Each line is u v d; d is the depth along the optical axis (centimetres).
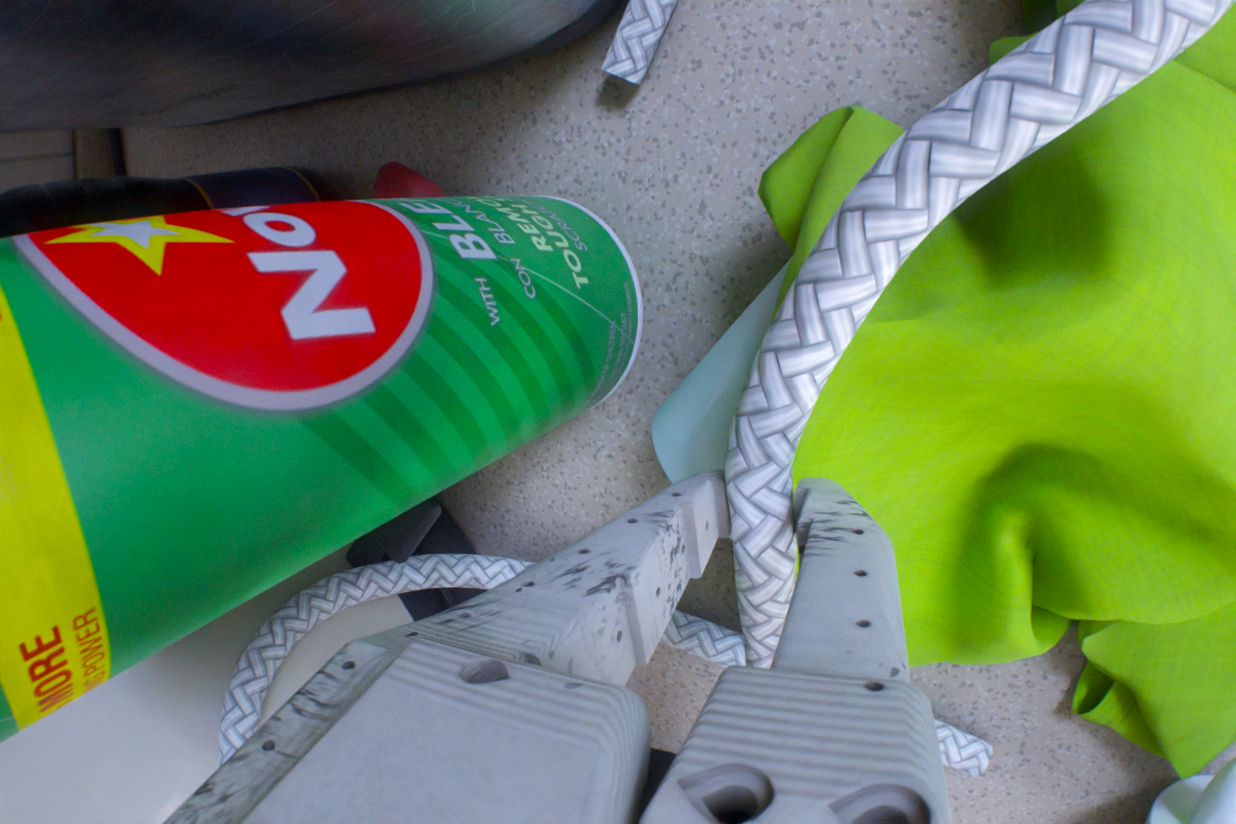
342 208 11.4
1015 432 12.4
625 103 16.9
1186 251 7.4
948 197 7.0
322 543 10.2
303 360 8.8
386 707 5.1
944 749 16.5
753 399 9.7
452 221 13.1
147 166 28.3
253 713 16.0
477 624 7.9
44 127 17.1
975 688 16.8
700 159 16.4
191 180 17.5
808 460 11.6
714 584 19.8
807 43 14.3
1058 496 12.4
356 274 10.1
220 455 7.6
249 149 24.2
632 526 9.9
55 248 6.7
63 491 5.8
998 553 13.8
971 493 14.2
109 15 8.5
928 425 11.8
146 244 7.7
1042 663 15.6
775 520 10.6
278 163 23.6
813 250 8.4
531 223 15.2
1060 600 13.0
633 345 18.4
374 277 10.4
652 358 18.7
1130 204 7.6
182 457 7.1
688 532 10.5
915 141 6.9
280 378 8.5
